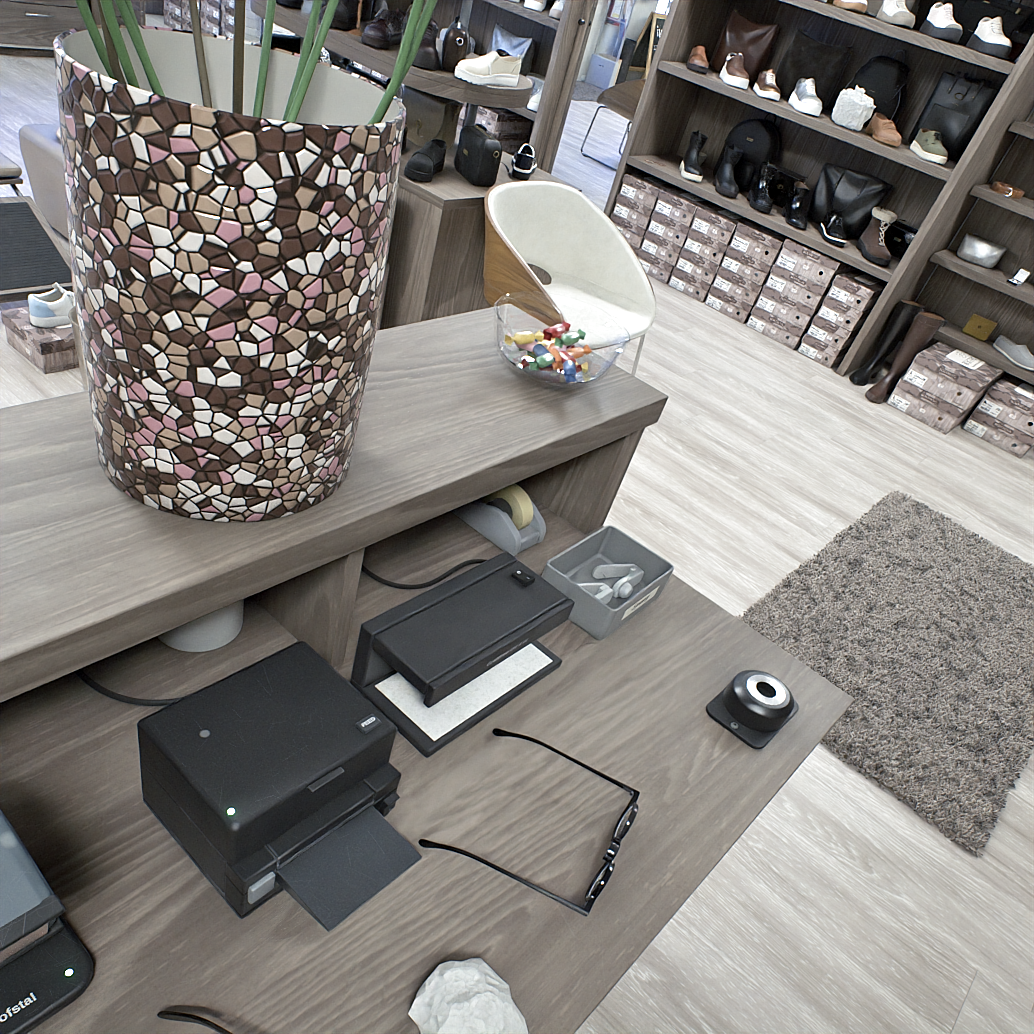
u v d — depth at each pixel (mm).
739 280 4256
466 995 550
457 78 2706
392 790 661
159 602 545
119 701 717
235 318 498
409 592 909
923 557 2890
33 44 4951
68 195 490
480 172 2831
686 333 4050
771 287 4169
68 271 2787
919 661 2431
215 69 567
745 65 4173
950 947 1723
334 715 620
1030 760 2231
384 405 794
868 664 2358
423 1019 553
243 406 543
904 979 1642
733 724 861
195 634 761
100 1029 529
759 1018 1513
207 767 563
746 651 966
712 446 3199
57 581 532
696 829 756
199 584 563
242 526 614
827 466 3298
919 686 2336
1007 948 1754
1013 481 3608
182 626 752
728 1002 1522
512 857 691
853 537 2884
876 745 2124
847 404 3837
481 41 5257
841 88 4048
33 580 528
